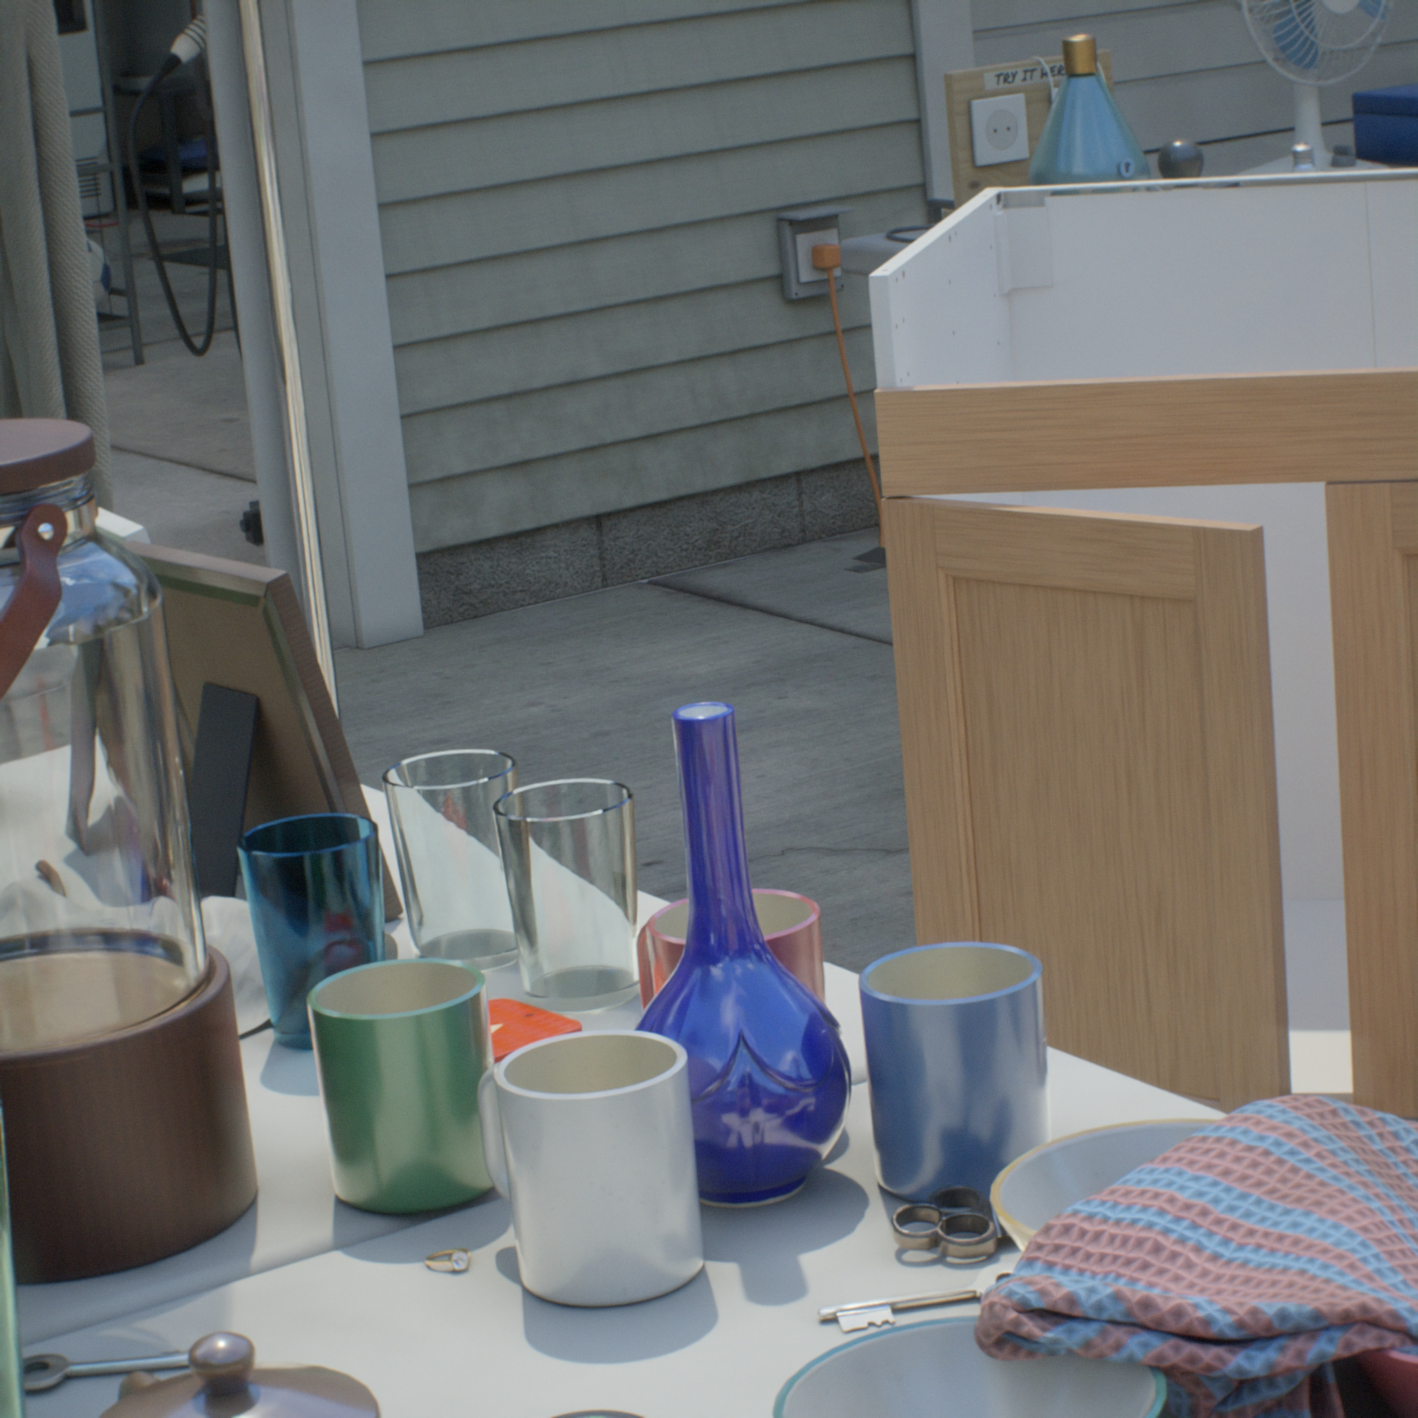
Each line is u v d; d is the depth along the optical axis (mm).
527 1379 1467
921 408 3344
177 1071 1608
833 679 5526
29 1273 1600
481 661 5835
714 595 6138
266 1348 1517
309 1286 1577
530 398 6116
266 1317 1548
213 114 6858
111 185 12633
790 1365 1458
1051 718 3330
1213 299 3857
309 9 5729
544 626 6030
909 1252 1557
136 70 12628
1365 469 3260
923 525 3356
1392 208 3784
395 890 2068
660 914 1727
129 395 8771
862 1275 1538
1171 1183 1379
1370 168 4752
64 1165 1588
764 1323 1500
